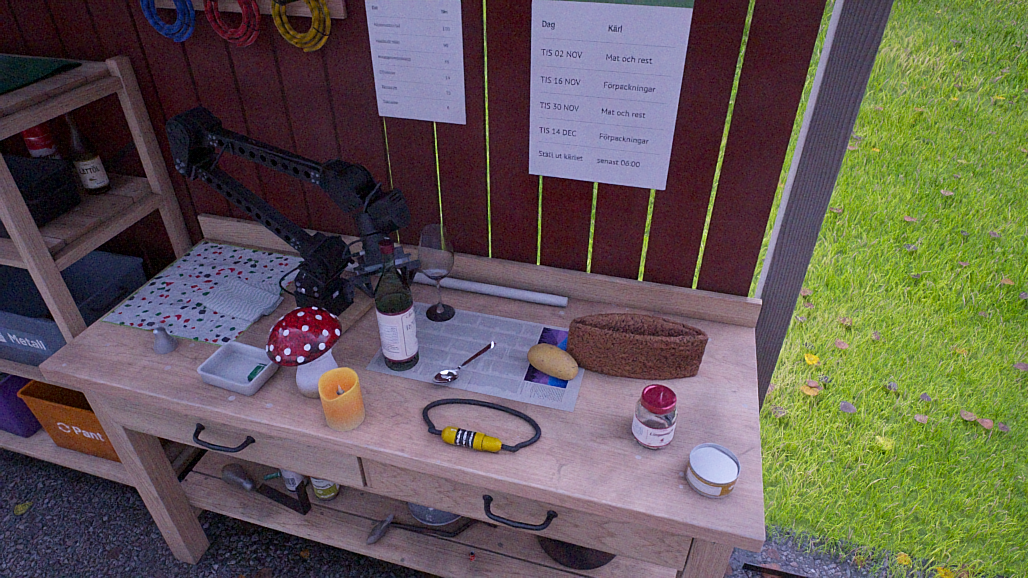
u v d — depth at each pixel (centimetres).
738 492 108.0
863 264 294.8
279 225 136.1
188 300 153.7
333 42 136.0
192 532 178.2
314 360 121.6
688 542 111.7
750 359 135.7
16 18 157.1
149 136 162.8
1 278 173.4
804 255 135.4
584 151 133.7
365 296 155.0
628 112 126.3
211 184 137.8
